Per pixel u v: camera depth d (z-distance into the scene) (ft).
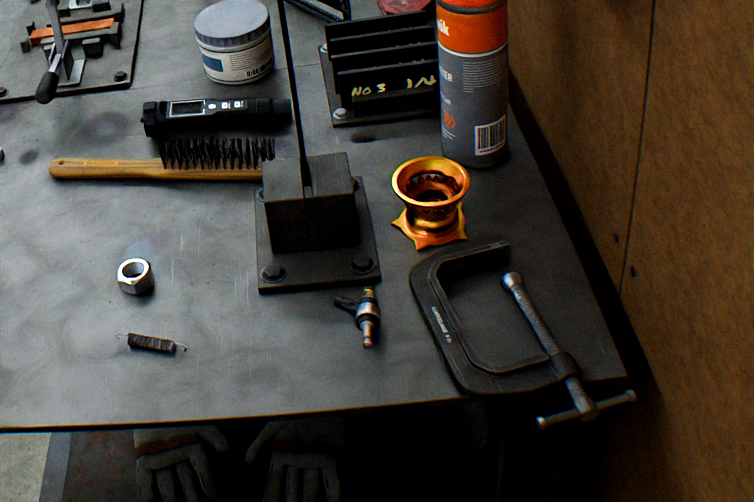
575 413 1.905
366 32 3.412
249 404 2.241
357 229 2.567
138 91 3.687
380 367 2.232
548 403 2.231
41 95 3.495
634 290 2.248
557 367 2.008
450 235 2.553
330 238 2.589
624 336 2.356
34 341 2.621
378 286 2.474
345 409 2.153
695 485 1.856
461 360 2.122
